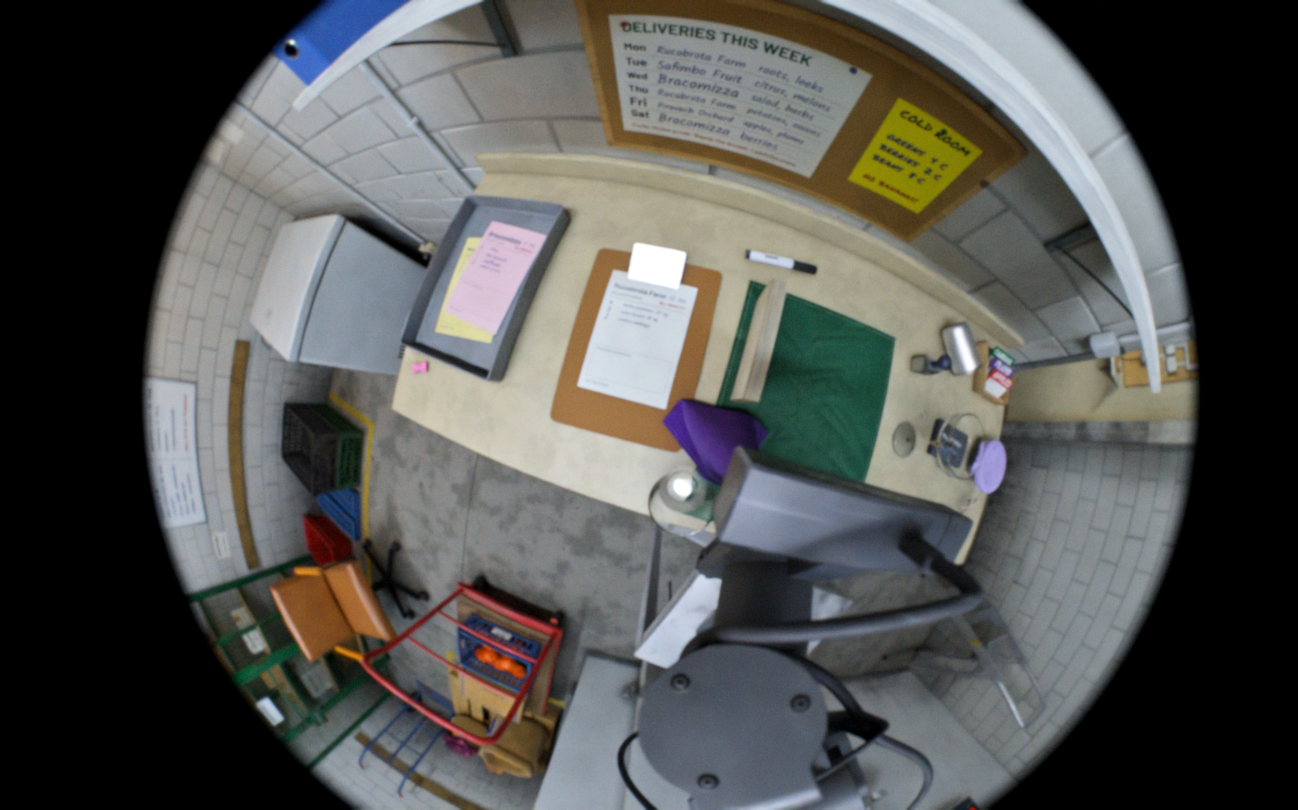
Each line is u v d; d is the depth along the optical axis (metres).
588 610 1.336
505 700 0.947
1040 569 0.705
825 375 0.499
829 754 0.063
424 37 0.137
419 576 1.334
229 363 0.472
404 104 0.275
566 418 0.493
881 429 0.494
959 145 0.182
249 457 0.656
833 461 0.490
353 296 0.830
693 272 0.506
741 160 0.389
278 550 0.788
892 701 0.956
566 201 0.520
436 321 0.503
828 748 0.064
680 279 0.506
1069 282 0.215
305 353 0.645
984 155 0.168
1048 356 0.422
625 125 0.364
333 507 1.340
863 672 1.289
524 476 1.377
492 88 0.289
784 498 0.093
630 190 0.520
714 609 0.451
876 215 0.388
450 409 0.497
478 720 1.117
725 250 0.512
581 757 0.598
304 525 1.099
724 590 0.153
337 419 1.301
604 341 0.498
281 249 0.591
